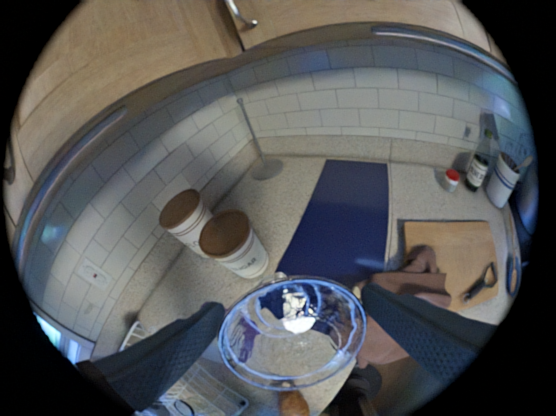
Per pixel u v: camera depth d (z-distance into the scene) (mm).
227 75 619
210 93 571
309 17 154
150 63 138
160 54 145
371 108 466
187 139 530
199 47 192
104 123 137
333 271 342
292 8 149
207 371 201
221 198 690
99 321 199
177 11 127
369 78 396
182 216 369
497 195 164
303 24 167
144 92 177
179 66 177
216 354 240
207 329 79
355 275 315
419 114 373
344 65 406
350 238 390
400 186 446
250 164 826
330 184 558
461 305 110
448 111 289
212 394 142
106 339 181
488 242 140
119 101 130
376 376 365
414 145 447
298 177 644
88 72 69
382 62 333
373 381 340
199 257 491
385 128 485
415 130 419
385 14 95
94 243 268
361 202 459
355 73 408
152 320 325
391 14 90
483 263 124
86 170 248
